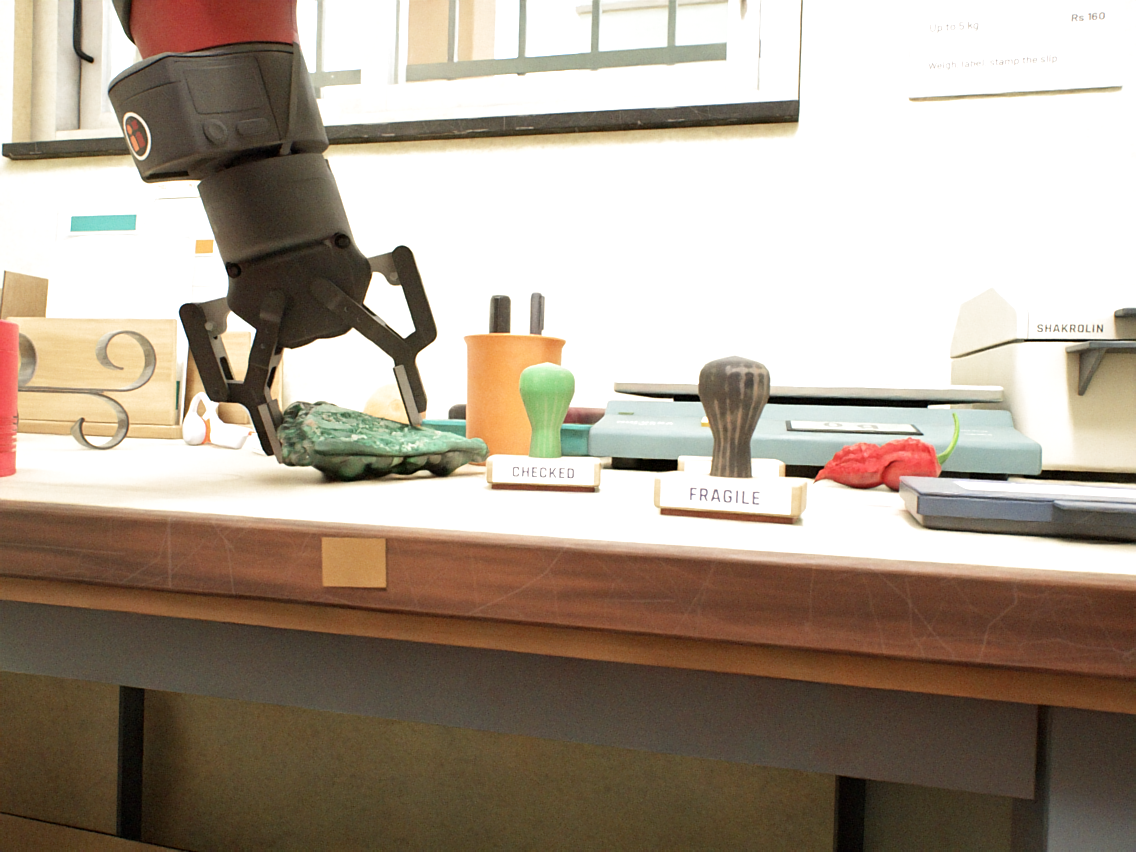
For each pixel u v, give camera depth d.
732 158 0.961
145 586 0.307
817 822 0.943
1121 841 0.259
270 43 0.438
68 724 1.181
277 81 0.439
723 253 0.964
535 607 0.272
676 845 0.981
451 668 0.314
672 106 0.959
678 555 0.262
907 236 0.917
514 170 1.022
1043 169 0.885
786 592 0.254
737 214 0.960
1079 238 0.877
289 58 0.447
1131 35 0.865
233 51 0.426
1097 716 0.261
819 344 0.939
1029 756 0.268
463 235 1.038
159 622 0.344
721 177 0.964
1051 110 0.883
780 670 0.266
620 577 0.266
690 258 0.973
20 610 0.361
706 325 0.969
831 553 0.262
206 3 0.418
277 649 0.332
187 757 1.136
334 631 0.303
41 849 0.701
